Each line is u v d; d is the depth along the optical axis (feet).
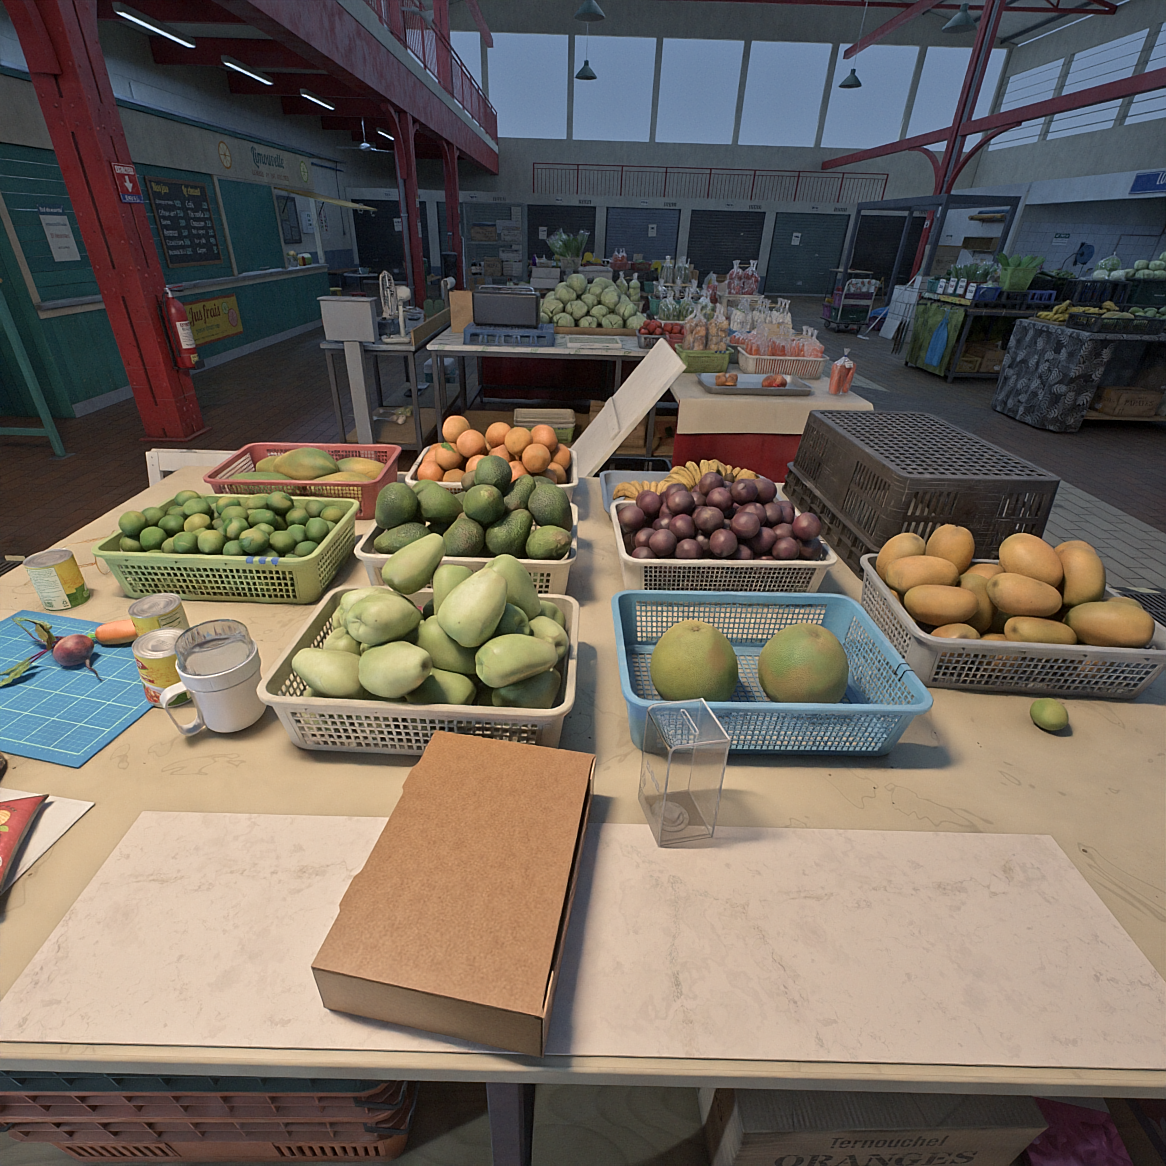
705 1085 1.883
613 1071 1.851
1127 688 3.375
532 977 1.829
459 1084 3.634
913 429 5.224
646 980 2.062
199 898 2.269
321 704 2.685
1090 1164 3.326
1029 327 19.650
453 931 1.945
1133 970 2.133
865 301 36.500
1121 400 18.639
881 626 3.817
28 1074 2.622
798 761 2.958
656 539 3.996
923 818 2.685
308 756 2.902
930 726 3.195
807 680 3.040
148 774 2.782
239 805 2.648
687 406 9.440
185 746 2.936
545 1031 1.819
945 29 34.233
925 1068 1.875
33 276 16.042
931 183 76.121
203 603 4.029
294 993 1.998
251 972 2.051
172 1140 2.961
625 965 2.102
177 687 2.841
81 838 2.488
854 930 2.230
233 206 25.139
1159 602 10.051
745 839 2.553
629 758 2.945
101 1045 1.870
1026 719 3.262
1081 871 2.480
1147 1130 3.581
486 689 3.052
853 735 2.904
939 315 25.415
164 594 3.484
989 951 2.177
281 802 2.668
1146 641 3.211
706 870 2.424
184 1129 2.903
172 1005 1.958
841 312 36.935
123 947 2.109
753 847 2.521
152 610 3.341
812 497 5.394
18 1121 2.831
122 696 3.208
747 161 75.183
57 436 14.404
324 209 51.587
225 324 24.756
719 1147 3.166
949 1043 1.924
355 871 2.380
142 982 2.015
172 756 2.879
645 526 4.664
